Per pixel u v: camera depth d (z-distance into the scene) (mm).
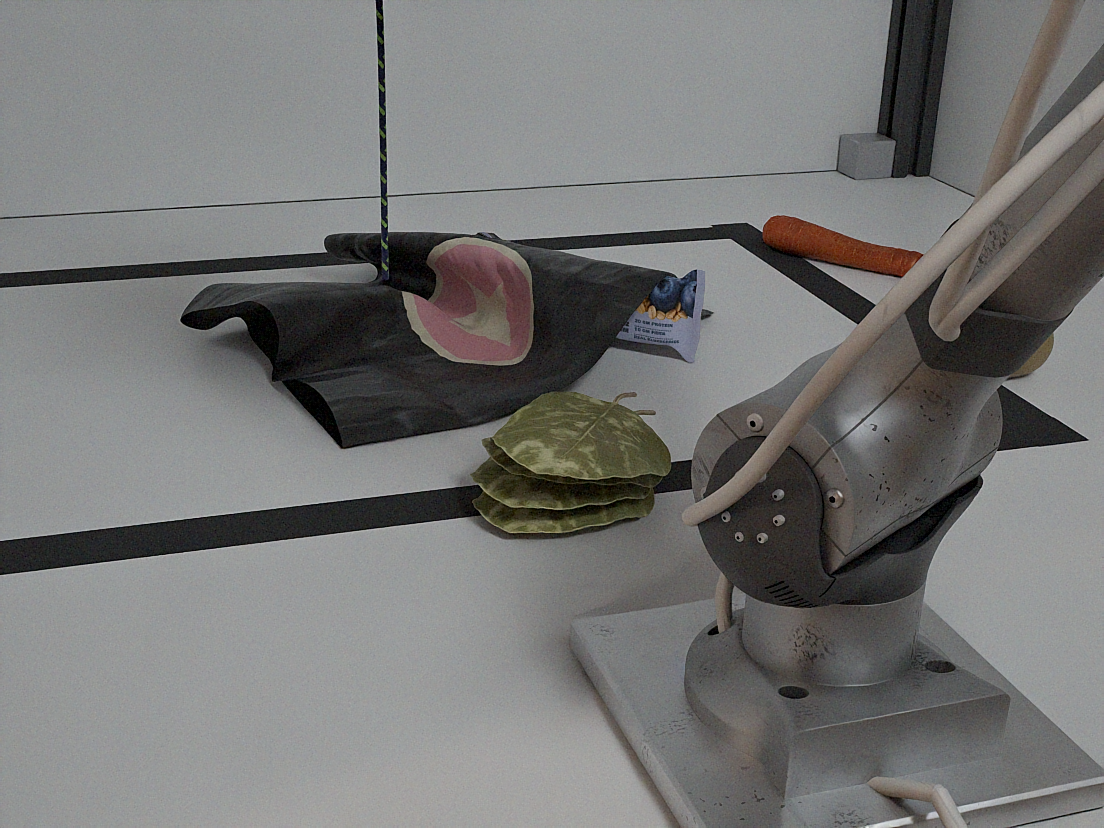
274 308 853
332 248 1009
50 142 1155
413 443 793
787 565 474
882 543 535
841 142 1373
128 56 1148
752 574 481
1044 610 649
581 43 1261
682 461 781
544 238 1156
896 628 517
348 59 1203
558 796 521
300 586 650
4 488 730
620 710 554
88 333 934
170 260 1078
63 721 553
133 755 535
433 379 871
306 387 859
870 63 1357
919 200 1297
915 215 1251
